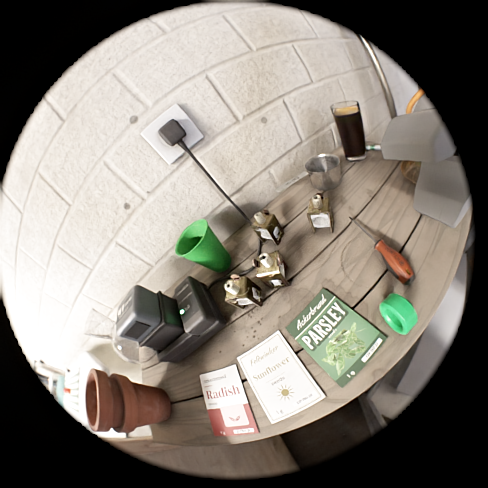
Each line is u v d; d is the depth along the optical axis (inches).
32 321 9.58
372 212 8.07
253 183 13.53
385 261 5.73
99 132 6.72
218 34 5.07
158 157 9.59
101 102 5.54
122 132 7.53
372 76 9.01
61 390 11.79
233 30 5.00
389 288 5.33
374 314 5.22
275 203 14.43
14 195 4.29
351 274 7.11
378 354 4.00
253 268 11.22
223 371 7.54
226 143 10.81
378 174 9.06
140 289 8.53
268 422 4.40
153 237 12.75
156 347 8.50
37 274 8.40
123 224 11.05
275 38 5.91
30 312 9.01
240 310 9.86
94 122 6.13
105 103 5.74
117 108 6.39
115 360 22.29
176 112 7.95
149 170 9.83
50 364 16.07
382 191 8.20
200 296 9.83
